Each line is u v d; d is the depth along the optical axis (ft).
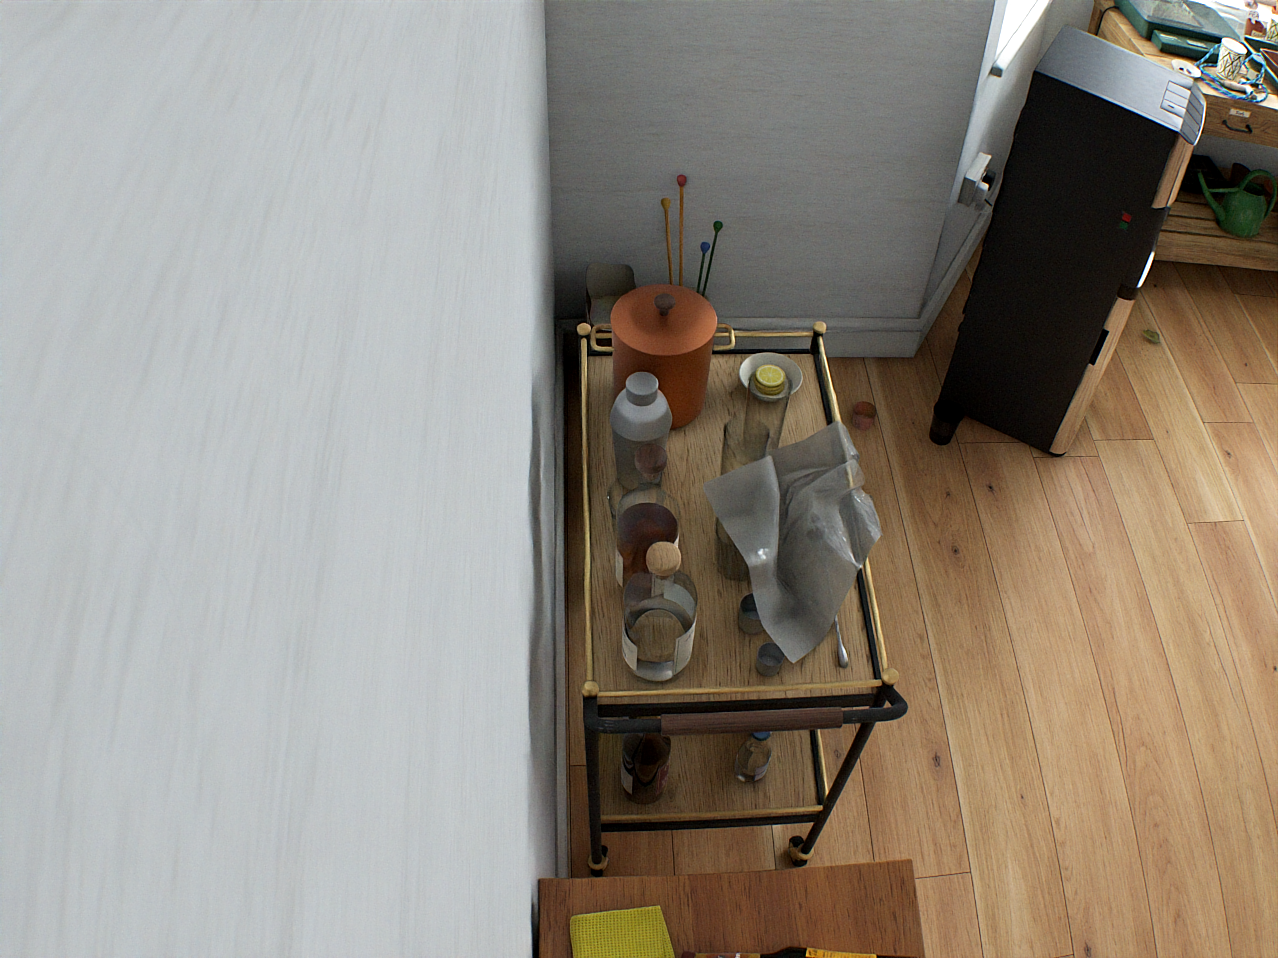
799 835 6.790
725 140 7.765
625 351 5.291
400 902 1.377
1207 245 9.746
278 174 0.911
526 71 4.806
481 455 2.735
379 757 1.318
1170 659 7.616
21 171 0.443
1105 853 6.635
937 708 7.387
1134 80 6.636
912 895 3.991
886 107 7.544
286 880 0.865
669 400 5.467
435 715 1.813
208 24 0.693
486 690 2.690
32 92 0.442
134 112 0.580
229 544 0.786
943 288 9.609
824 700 4.685
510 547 3.635
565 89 7.359
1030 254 7.640
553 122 7.579
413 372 1.685
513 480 3.847
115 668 0.563
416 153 1.693
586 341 5.872
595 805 5.521
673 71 7.276
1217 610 7.895
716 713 4.262
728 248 8.598
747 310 9.146
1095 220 7.108
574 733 7.239
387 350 1.462
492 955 2.474
